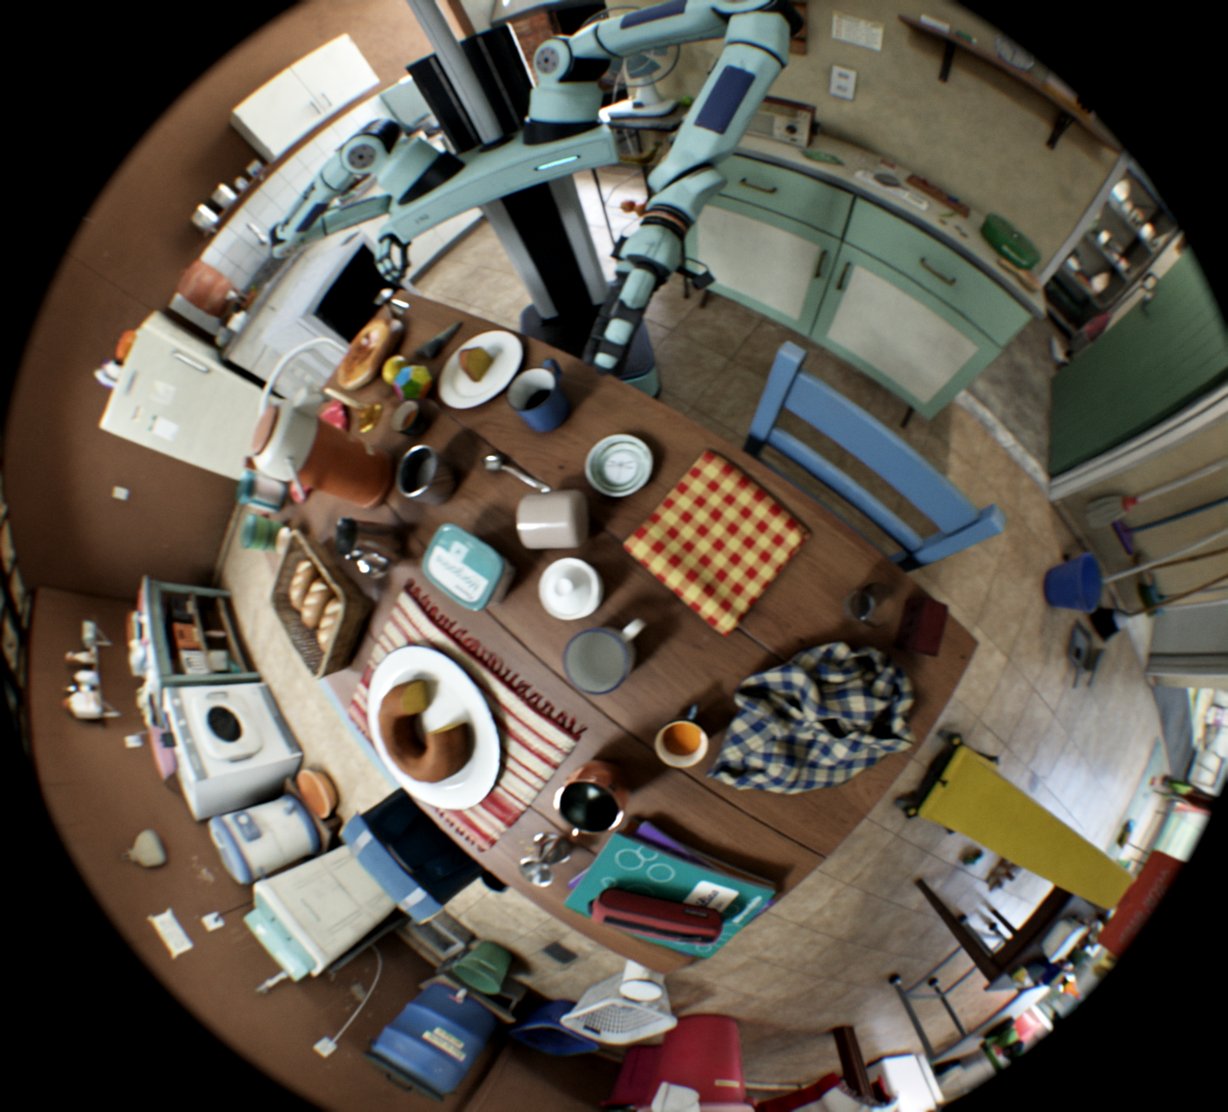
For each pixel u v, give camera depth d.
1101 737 0.646
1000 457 1.087
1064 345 1.014
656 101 0.605
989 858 0.747
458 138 0.444
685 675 0.482
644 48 0.188
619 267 0.371
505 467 0.563
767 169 0.596
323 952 0.491
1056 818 0.314
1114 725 0.614
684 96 0.588
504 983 0.957
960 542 0.392
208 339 1.001
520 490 0.567
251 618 1.704
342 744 1.407
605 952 1.023
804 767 0.408
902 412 1.210
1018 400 1.088
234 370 1.139
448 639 0.545
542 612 0.529
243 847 0.667
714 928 0.321
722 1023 0.740
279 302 1.111
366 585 0.598
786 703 0.410
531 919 1.108
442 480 0.543
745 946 0.934
